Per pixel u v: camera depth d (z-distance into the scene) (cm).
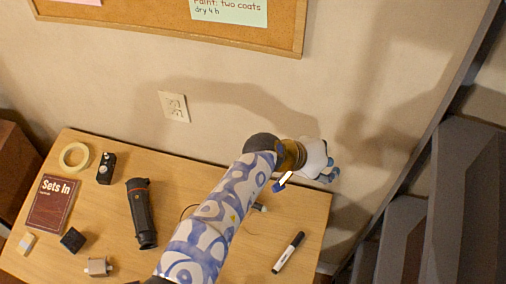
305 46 74.6
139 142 126.6
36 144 156.6
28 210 113.8
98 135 131.1
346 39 70.1
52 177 118.1
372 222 119.1
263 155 68.1
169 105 102.8
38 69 106.8
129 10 76.7
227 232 56.2
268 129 101.0
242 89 90.7
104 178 115.3
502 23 53.0
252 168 65.5
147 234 105.0
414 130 85.0
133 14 77.4
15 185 132.1
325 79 80.5
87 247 108.0
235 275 104.1
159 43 84.9
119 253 107.3
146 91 101.7
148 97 103.7
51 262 105.4
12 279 181.4
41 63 103.7
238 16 70.8
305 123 94.7
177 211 113.7
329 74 79.0
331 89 82.4
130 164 121.6
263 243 108.5
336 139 96.4
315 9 66.6
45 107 125.6
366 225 131.6
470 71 63.7
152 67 92.7
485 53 59.2
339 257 164.5
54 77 108.1
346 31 68.6
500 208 48.7
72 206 114.6
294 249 107.4
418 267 81.4
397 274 93.7
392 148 92.8
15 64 107.9
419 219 101.0
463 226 60.5
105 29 85.2
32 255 106.3
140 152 123.7
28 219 110.7
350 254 146.3
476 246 52.8
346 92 81.8
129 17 78.4
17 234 109.6
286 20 69.0
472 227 56.5
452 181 66.7
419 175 98.7
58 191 115.6
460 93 68.8
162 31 78.8
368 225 124.8
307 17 68.6
